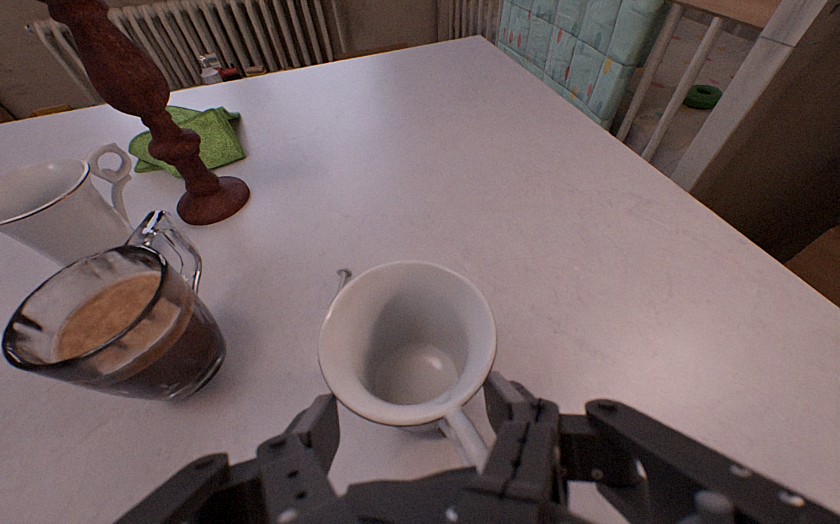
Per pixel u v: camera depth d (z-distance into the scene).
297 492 0.066
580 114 0.433
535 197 0.337
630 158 0.366
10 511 0.195
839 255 0.521
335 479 0.194
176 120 0.451
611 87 0.565
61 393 0.239
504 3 0.821
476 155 0.391
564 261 0.283
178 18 1.064
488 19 0.967
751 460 0.185
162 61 1.185
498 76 0.522
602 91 0.587
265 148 0.434
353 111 0.482
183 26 1.081
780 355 0.221
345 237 0.319
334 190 0.367
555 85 0.715
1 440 0.221
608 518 0.174
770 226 0.698
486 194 0.345
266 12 1.111
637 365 0.223
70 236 0.260
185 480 0.085
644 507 0.082
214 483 0.086
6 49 1.083
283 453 0.092
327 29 1.275
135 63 0.252
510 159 0.381
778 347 0.224
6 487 0.203
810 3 0.327
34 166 0.274
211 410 0.224
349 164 0.397
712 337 0.232
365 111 0.479
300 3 1.196
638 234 0.296
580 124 0.417
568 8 0.624
